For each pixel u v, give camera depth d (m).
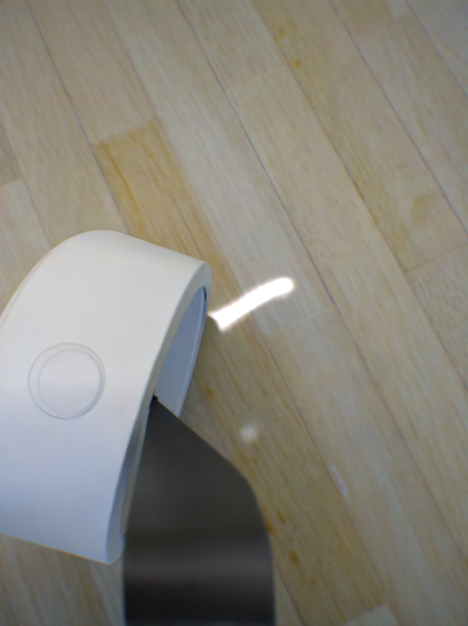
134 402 0.113
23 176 0.224
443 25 0.235
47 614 0.190
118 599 0.190
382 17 0.236
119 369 0.114
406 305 0.210
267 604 0.065
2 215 0.221
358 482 0.197
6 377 0.113
